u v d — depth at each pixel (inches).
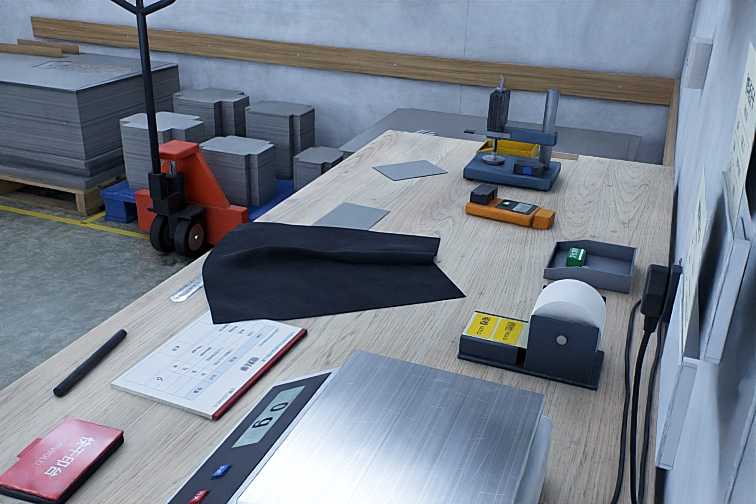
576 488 29.15
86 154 137.92
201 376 34.91
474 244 50.65
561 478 29.64
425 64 145.17
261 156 129.47
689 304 16.18
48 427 31.59
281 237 50.60
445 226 53.45
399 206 56.87
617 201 59.35
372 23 146.86
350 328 39.83
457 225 53.70
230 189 130.81
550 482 29.40
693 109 64.66
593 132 130.02
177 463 29.75
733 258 14.53
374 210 55.77
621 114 136.12
